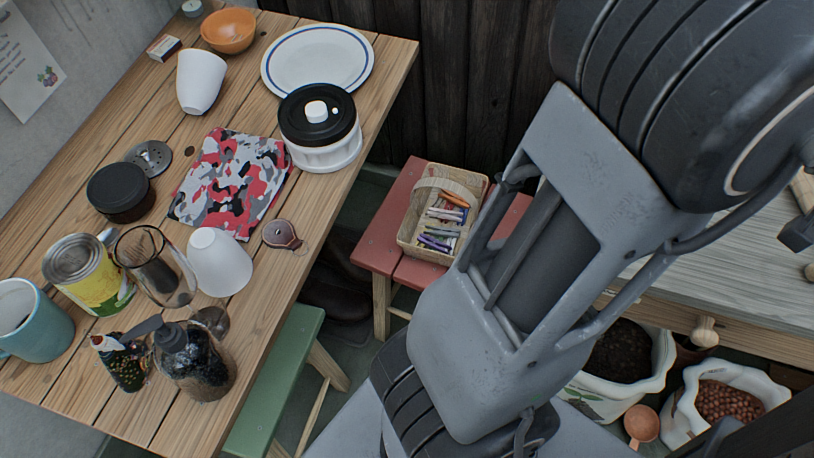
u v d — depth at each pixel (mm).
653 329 1268
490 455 384
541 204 288
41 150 949
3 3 691
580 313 282
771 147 196
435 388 372
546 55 1232
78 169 956
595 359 1273
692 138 192
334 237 1603
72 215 907
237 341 785
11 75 850
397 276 1164
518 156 282
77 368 774
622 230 237
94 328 804
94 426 732
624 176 229
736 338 799
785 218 781
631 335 1299
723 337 808
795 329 710
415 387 416
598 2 213
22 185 932
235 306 813
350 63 1053
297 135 876
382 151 1714
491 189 1266
